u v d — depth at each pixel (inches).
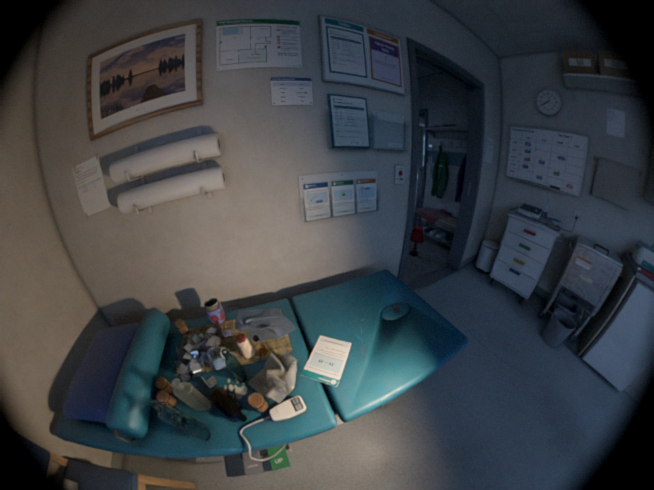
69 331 17.22
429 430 26.02
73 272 22.34
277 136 32.27
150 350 20.34
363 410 18.29
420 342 26.28
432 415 28.96
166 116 23.01
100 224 24.02
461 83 44.49
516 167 54.01
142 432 10.57
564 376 20.24
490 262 70.23
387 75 32.46
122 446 8.53
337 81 30.31
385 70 31.78
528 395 22.77
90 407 9.17
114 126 18.57
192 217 32.33
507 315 48.58
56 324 14.29
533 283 44.43
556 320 29.98
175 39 16.49
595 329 18.63
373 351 26.21
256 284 43.40
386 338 28.12
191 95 23.02
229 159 30.90
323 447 26.46
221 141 29.00
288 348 27.72
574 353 23.33
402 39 29.31
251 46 22.63
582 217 30.13
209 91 24.20
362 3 22.71
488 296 59.56
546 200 44.48
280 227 40.02
